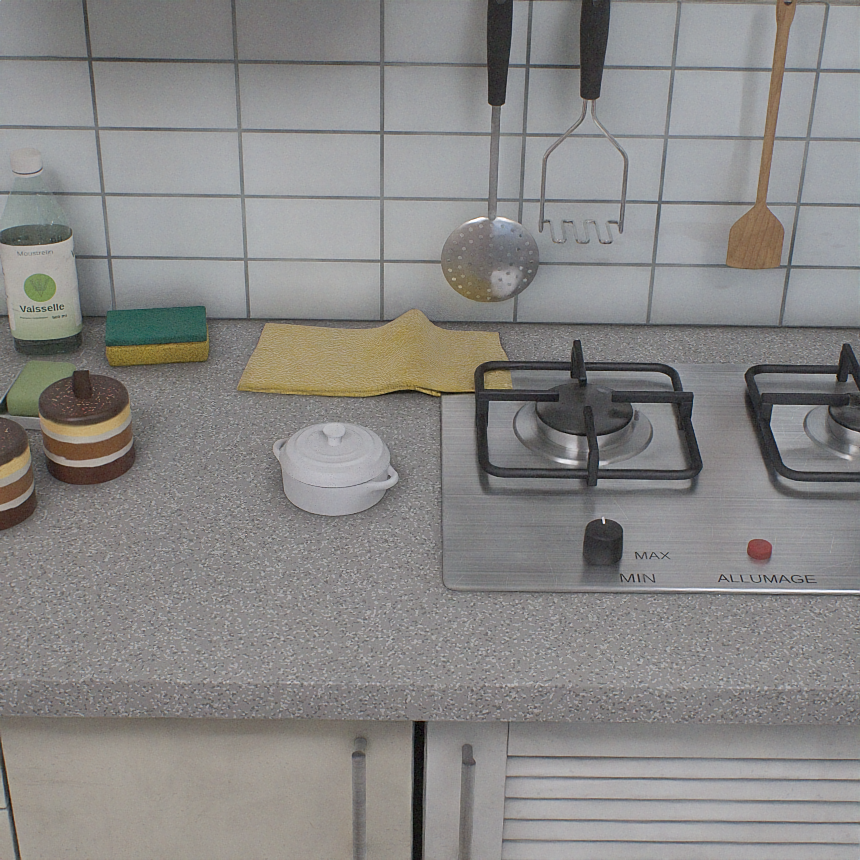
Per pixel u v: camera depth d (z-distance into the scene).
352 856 1.476
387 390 1.690
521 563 1.445
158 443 1.613
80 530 1.486
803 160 1.732
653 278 1.806
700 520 1.506
